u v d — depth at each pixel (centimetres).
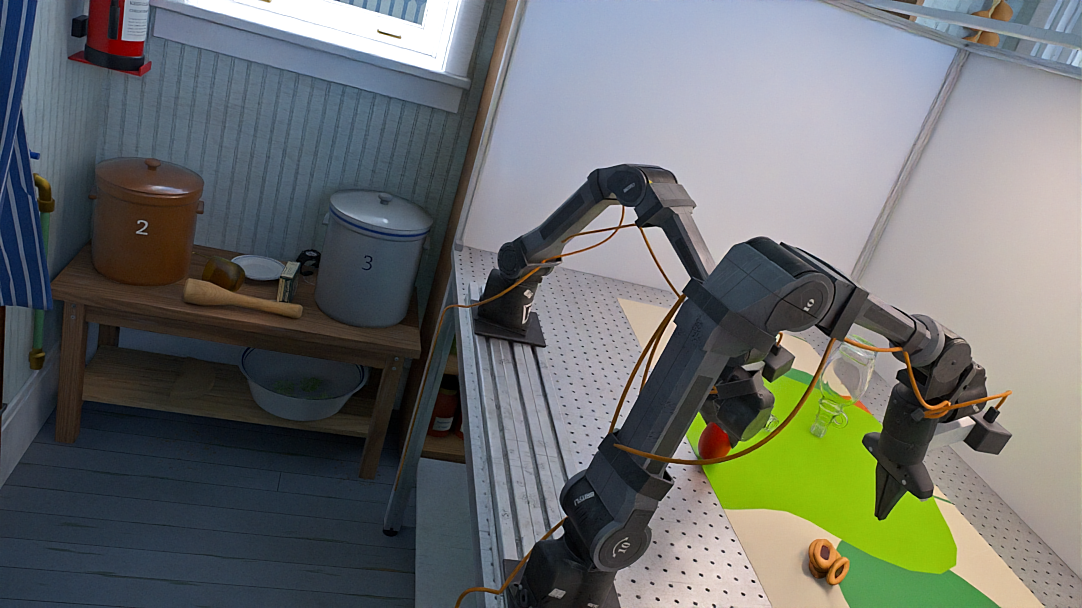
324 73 211.5
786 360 115.7
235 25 199.9
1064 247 144.1
